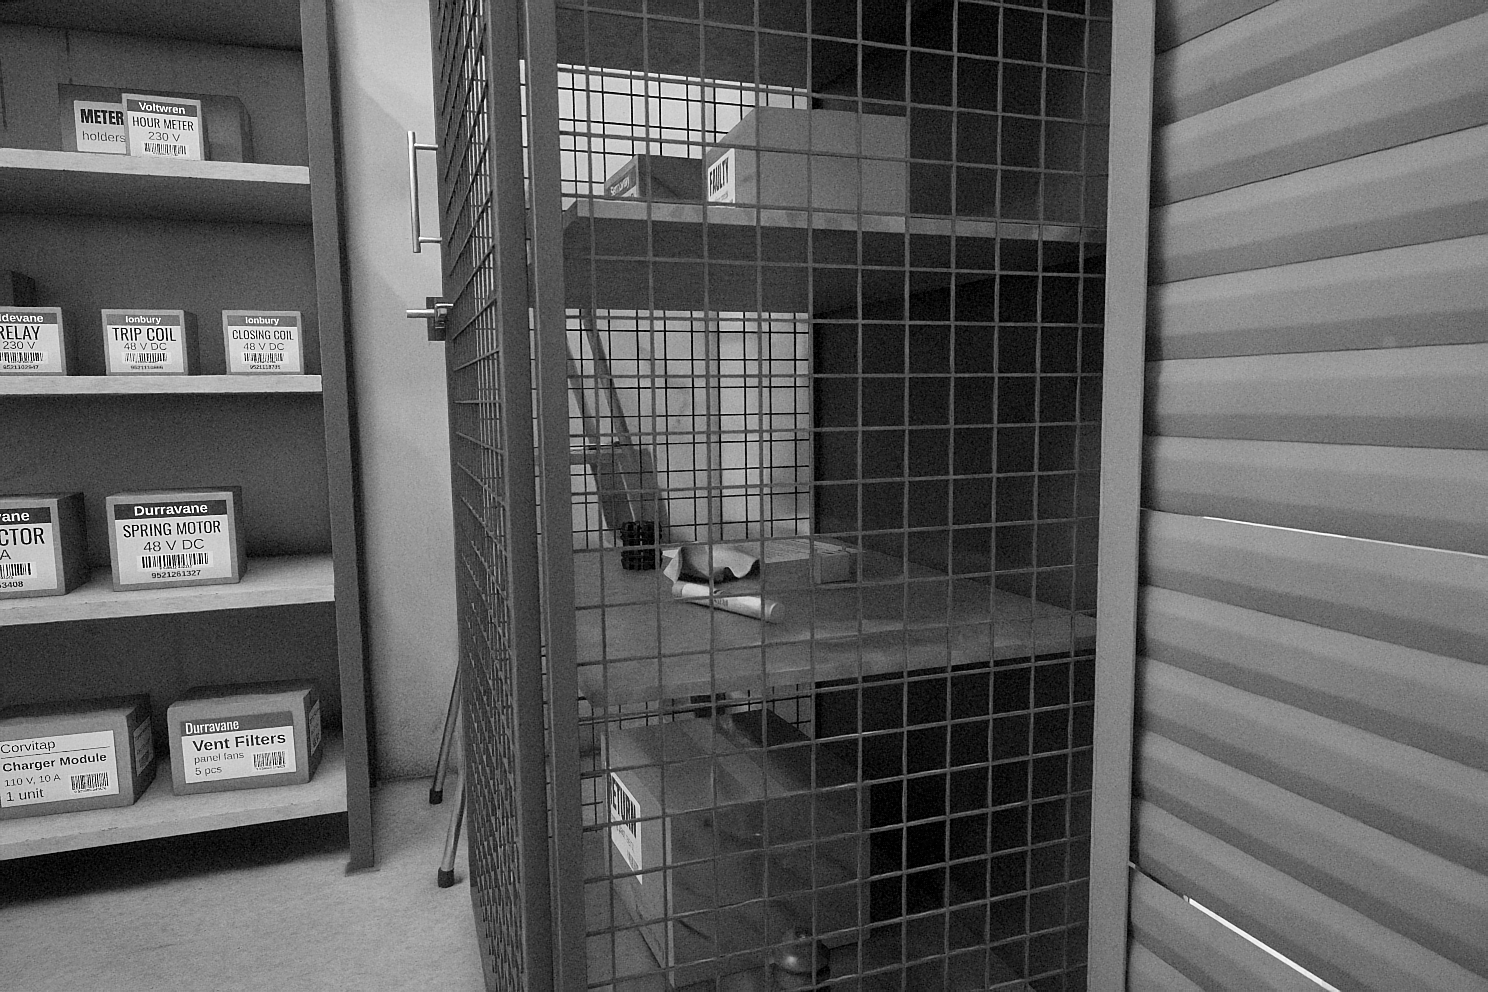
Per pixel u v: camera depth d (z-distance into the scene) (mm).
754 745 1547
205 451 2113
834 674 968
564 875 869
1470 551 715
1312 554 824
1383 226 761
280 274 2129
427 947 1606
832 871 1395
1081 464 1164
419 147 1514
